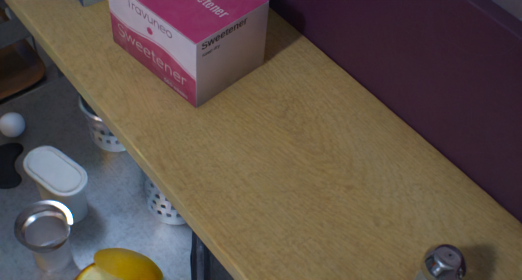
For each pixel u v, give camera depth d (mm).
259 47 723
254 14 677
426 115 680
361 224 624
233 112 702
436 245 531
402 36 655
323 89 732
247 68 730
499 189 642
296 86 732
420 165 674
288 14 794
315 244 606
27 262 997
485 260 607
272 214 624
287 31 789
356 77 745
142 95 708
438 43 620
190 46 642
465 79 613
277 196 637
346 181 654
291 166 662
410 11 630
